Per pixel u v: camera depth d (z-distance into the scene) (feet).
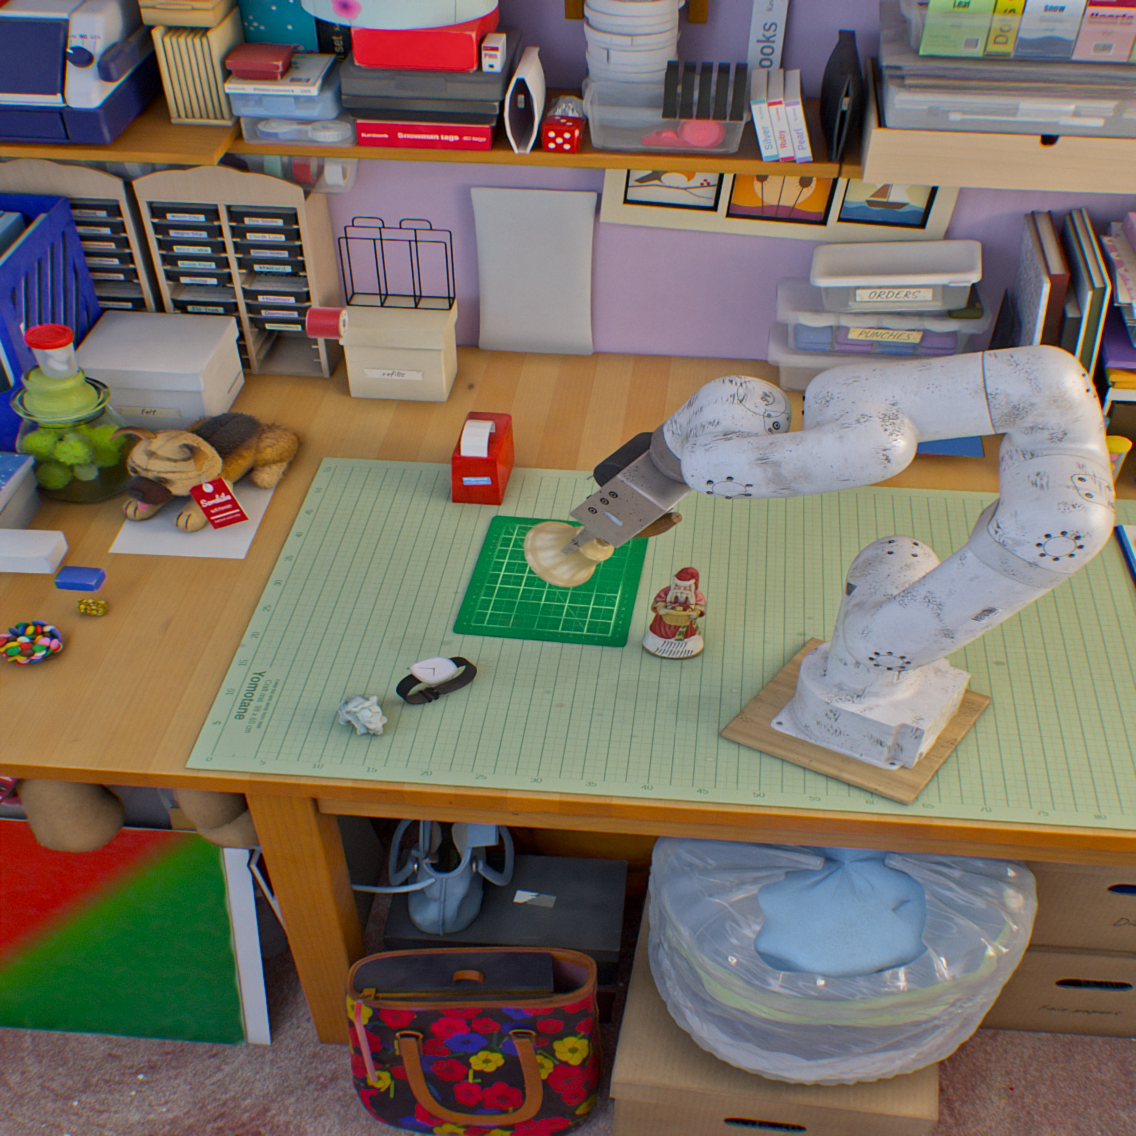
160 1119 6.279
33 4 5.186
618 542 4.364
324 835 5.236
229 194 6.028
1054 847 4.892
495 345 6.940
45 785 5.264
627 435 6.406
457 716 5.030
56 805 5.301
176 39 5.231
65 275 6.143
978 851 4.949
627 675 5.197
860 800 4.746
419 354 6.400
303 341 6.966
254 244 6.213
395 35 5.110
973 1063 6.523
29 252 5.779
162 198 6.070
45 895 6.121
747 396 3.953
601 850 6.889
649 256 6.542
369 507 5.964
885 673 4.645
